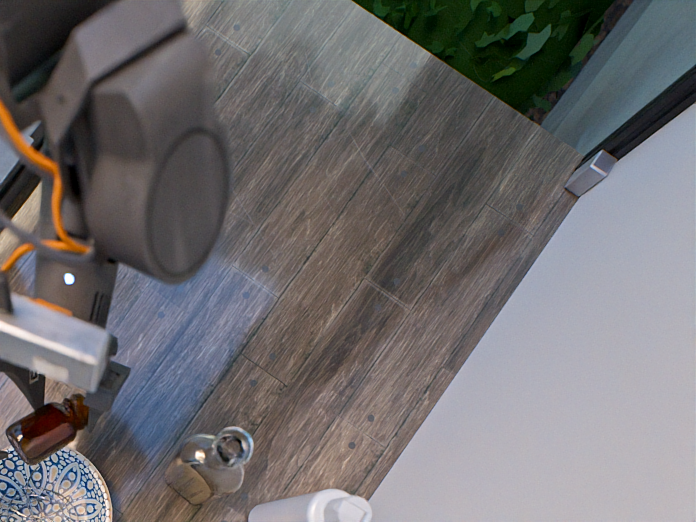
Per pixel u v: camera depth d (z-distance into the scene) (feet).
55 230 0.596
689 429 0.621
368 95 1.459
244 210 1.438
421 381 1.408
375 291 1.424
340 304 1.422
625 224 1.098
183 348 1.414
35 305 0.535
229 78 1.463
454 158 1.447
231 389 1.407
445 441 1.200
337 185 1.443
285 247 1.432
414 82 1.462
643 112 1.255
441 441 1.219
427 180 1.444
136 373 1.410
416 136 1.452
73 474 1.359
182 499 1.388
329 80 1.462
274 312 1.420
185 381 1.408
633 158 1.283
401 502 1.200
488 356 1.294
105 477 1.392
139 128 0.377
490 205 1.439
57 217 0.532
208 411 1.403
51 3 0.398
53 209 0.527
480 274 1.427
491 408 1.103
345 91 1.460
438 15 2.420
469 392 1.257
